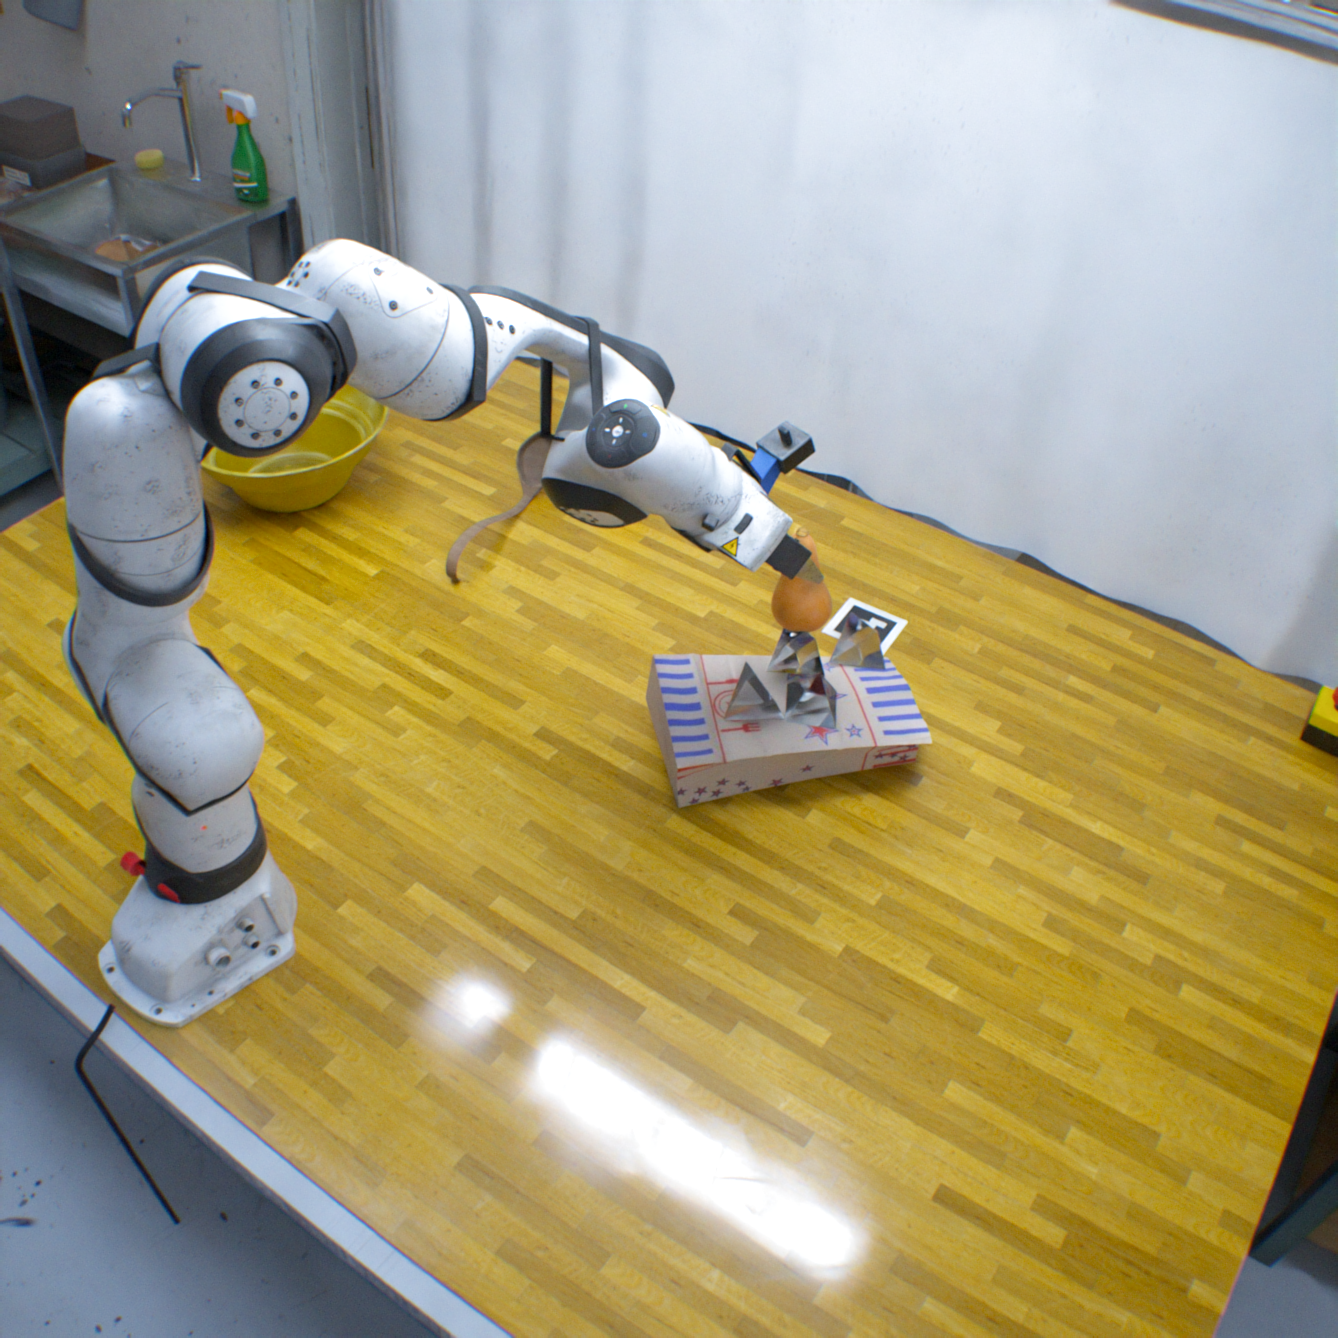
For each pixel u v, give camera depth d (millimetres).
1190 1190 1096
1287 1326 1634
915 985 1268
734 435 2036
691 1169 1107
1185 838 1432
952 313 1671
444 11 1874
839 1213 1079
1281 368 1448
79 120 2748
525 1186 1087
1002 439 1735
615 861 1376
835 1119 1151
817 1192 1094
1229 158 1331
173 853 1140
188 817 1098
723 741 1393
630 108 1789
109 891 1303
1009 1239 1061
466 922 1304
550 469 1165
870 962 1289
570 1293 1014
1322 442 1457
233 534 1791
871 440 1882
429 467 1940
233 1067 1157
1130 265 1490
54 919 1270
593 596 1718
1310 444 1472
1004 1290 1025
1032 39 1393
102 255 2436
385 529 1814
